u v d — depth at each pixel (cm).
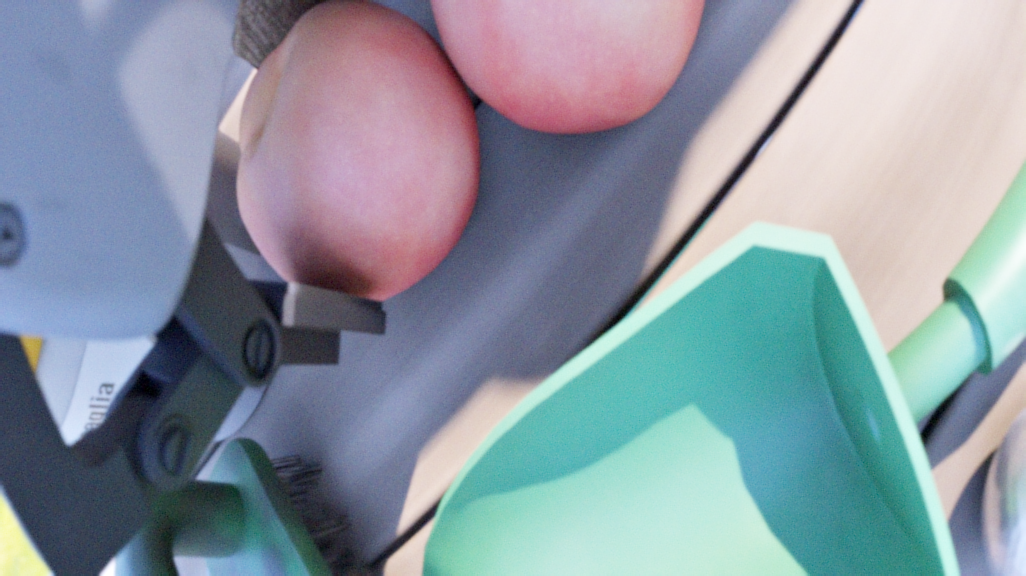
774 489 10.5
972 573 6.8
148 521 11.7
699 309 9.8
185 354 7.9
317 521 17.8
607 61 10.6
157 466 6.7
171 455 6.8
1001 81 8.9
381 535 16.3
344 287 13.0
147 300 5.7
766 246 8.2
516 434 11.1
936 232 9.7
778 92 12.9
